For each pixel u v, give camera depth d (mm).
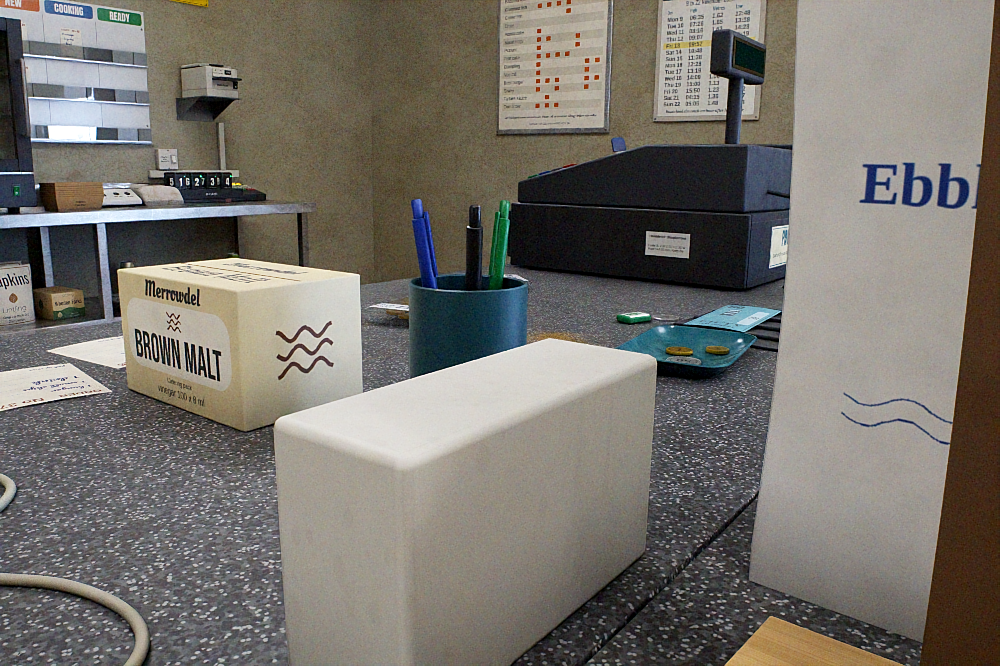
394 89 3950
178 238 3290
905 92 245
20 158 2292
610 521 295
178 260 3305
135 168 3089
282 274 525
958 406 143
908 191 251
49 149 2808
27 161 2309
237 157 3465
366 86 4019
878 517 273
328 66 3800
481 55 3589
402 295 1005
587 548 283
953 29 232
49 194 2406
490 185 3685
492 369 283
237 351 464
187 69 3124
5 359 643
